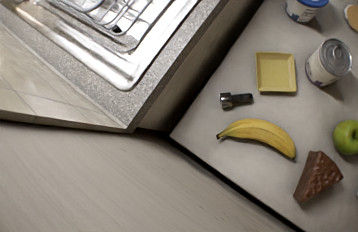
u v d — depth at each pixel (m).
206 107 0.528
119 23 0.405
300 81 0.490
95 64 0.398
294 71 0.475
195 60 0.462
